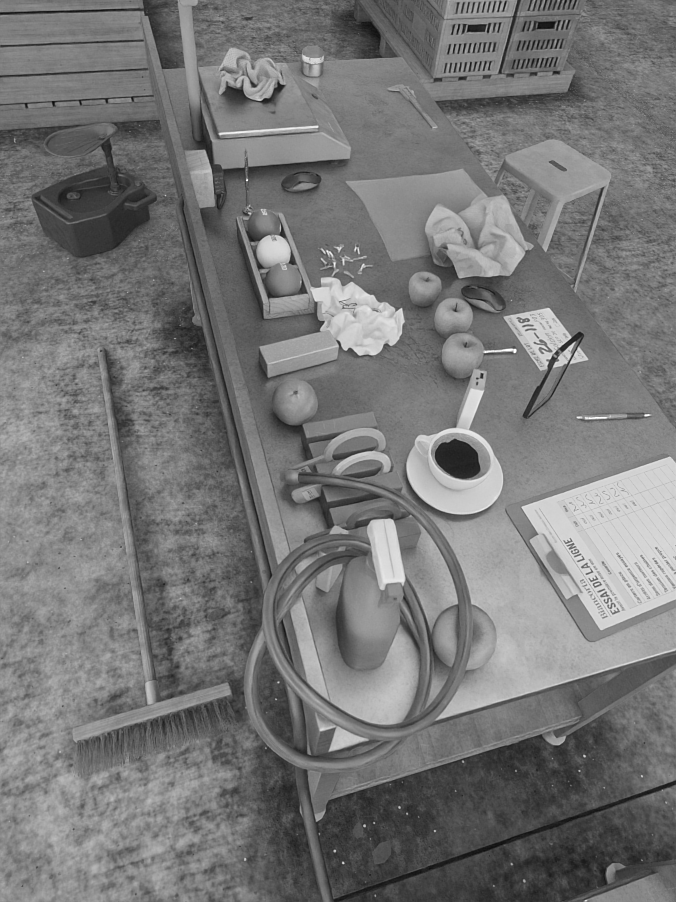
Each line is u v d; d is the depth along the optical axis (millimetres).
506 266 1332
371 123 1669
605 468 1053
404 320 1230
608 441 1088
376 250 1353
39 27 2863
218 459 2095
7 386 2213
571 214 3083
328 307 1180
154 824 1480
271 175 1492
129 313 2467
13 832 1451
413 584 906
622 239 2991
